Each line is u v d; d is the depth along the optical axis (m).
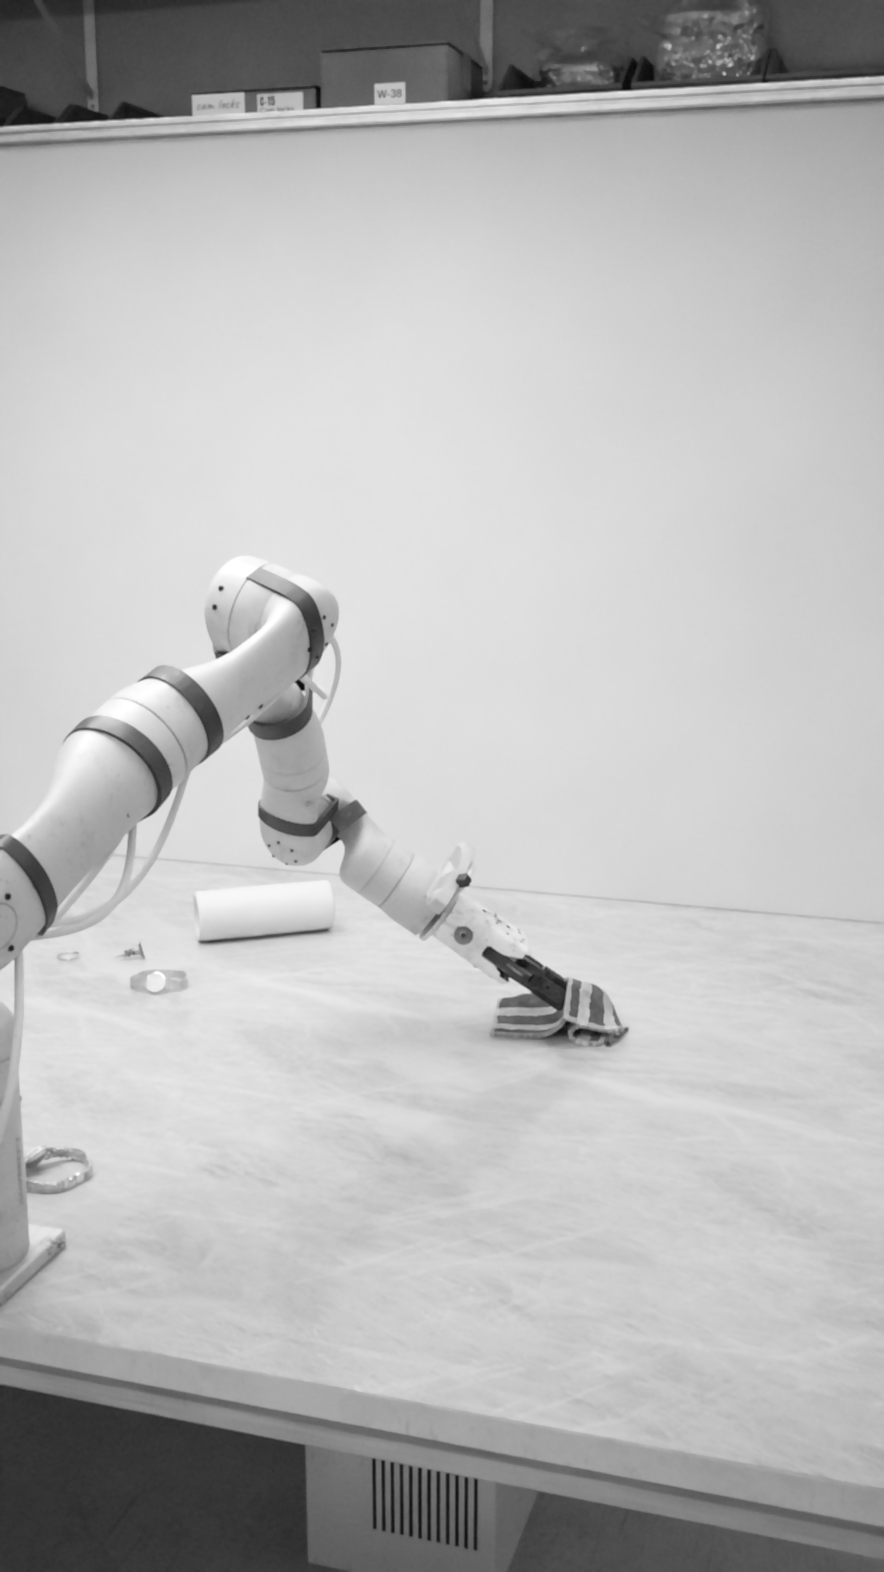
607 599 2.201
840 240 2.014
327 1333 1.206
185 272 2.276
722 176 2.038
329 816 1.699
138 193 2.271
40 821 1.235
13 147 2.312
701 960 2.036
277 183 2.209
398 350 2.211
